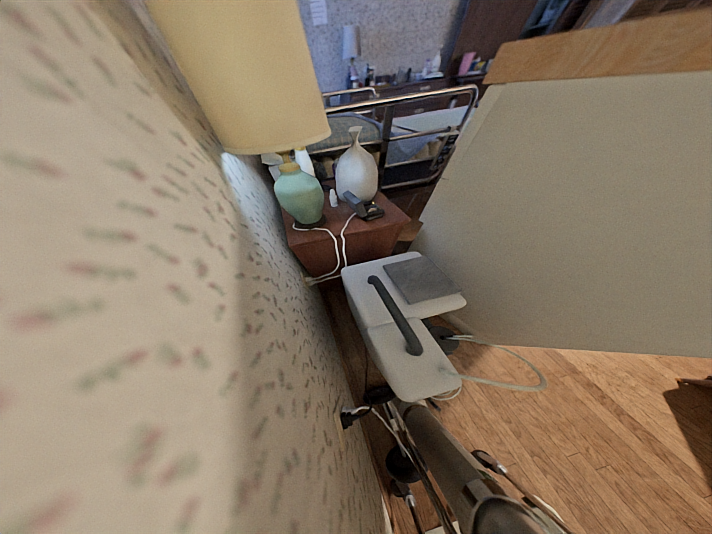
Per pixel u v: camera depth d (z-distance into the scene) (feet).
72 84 0.309
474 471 0.907
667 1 5.037
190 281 0.393
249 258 0.746
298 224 1.500
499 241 1.203
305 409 0.706
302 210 1.246
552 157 0.769
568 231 0.897
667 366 2.045
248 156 1.563
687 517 1.405
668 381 1.957
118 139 0.356
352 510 0.770
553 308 1.239
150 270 0.316
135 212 0.331
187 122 0.678
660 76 0.510
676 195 0.615
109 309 0.240
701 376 1.958
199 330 0.367
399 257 1.347
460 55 5.273
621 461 1.621
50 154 0.243
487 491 0.769
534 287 1.239
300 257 1.675
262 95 0.605
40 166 0.229
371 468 1.495
